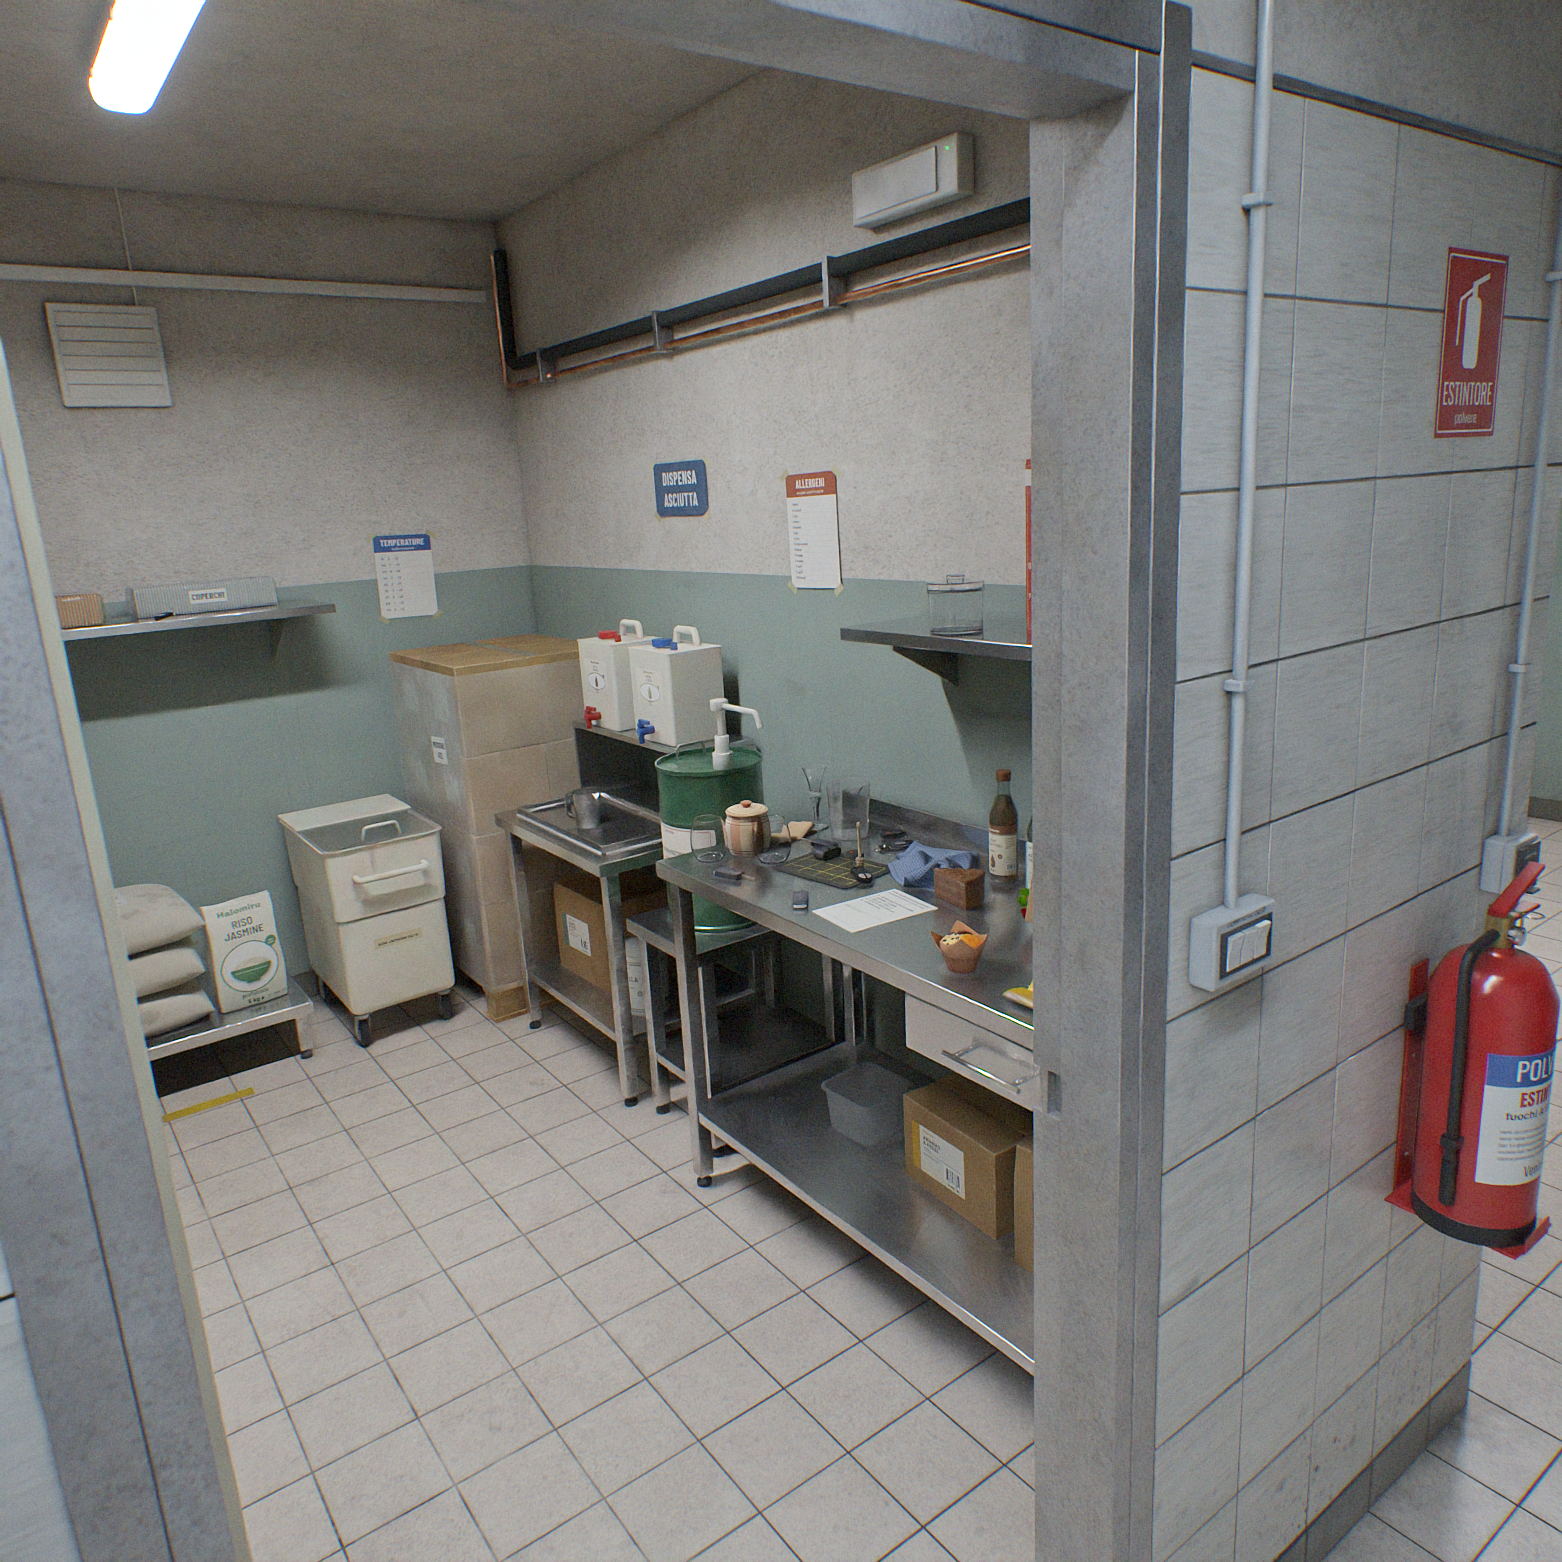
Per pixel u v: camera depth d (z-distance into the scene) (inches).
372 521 160.71
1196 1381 58.92
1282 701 53.42
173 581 147.21
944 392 99.45
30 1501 26.68
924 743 109.99
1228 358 46.79
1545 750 211.44
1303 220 48.34
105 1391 27.11
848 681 117.68
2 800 24.08
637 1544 76.17
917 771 111.57
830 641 118.87
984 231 90.21
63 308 134.80
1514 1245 63.94
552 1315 98.03
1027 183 88.40
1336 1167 64.57
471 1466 83.05
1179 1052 52.99
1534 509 64.94
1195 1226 56.36
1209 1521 62.36
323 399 154.37
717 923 118.27
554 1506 79.34
